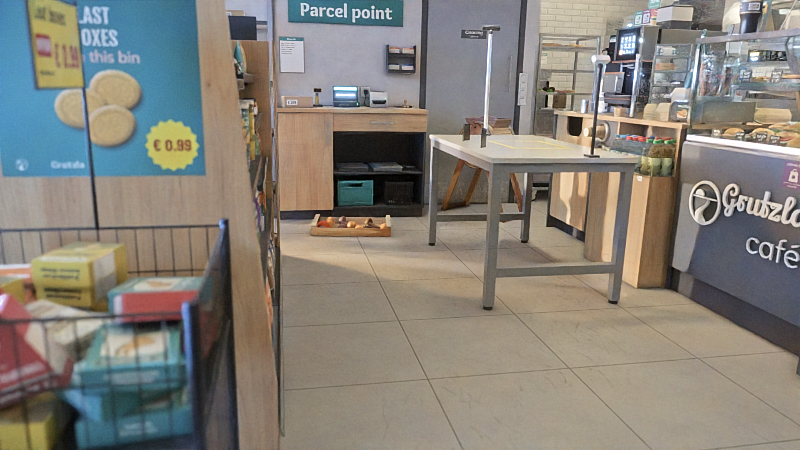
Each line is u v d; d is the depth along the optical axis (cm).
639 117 389.8
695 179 315.9
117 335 100.9
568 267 309.0
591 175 391.5
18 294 112.0
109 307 120.9
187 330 87.9
